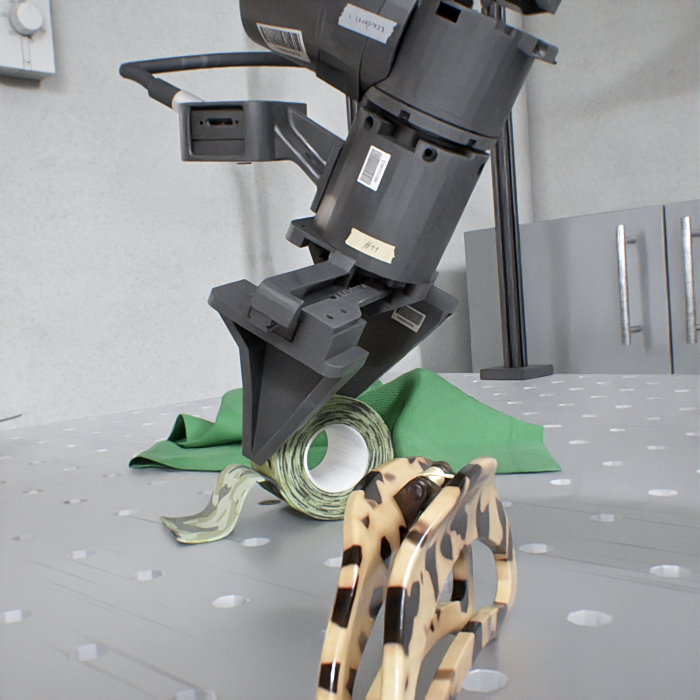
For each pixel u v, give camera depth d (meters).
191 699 0.225
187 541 0.367
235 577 0.318
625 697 0.204
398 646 0.159
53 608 0.298
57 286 1.093
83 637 0.268
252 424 0.373
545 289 1.371
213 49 1.272
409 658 0.162
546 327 1.375
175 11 1.226
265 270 1.334
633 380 0.871
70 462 0.611
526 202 1.849
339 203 0.353
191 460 0.550
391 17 0.323
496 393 0.844
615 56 1.710
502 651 0.235
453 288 1.665
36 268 1.074
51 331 1.087
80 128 1.119
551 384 0.889
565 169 1.806
